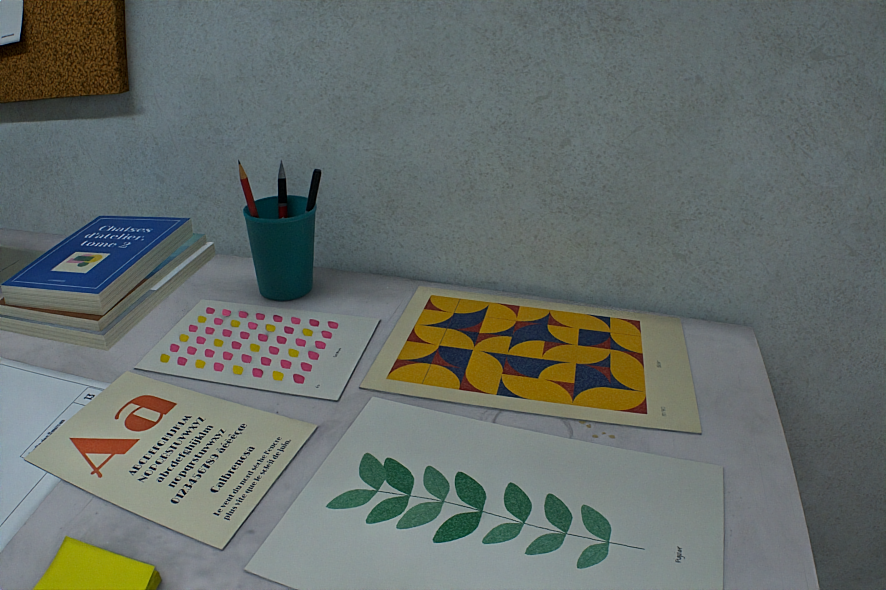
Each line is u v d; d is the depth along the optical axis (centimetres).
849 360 68.3
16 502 40.1
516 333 65.9
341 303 70.9
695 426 52.4
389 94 68.6
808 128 58.5
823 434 73.5
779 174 61.6
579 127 65.3
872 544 79.2
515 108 66.0
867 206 60.1
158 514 41.2
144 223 76.6
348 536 41.1
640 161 65.2
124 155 80.5
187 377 56.7
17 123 83.0
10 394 52.0
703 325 68.8
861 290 64.3
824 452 74.6
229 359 59.7
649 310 72.5
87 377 55.7
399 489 45.4
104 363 58.1
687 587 37.1
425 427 52.0
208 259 80.0
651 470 47.5
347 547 40.2
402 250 76.8
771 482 45.9
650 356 62.5
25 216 90.8
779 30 55.0
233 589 36.4
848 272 63.9
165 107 75.7
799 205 62.4
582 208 69.2
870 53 52.9
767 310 68.6
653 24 58.4
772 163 61.3
